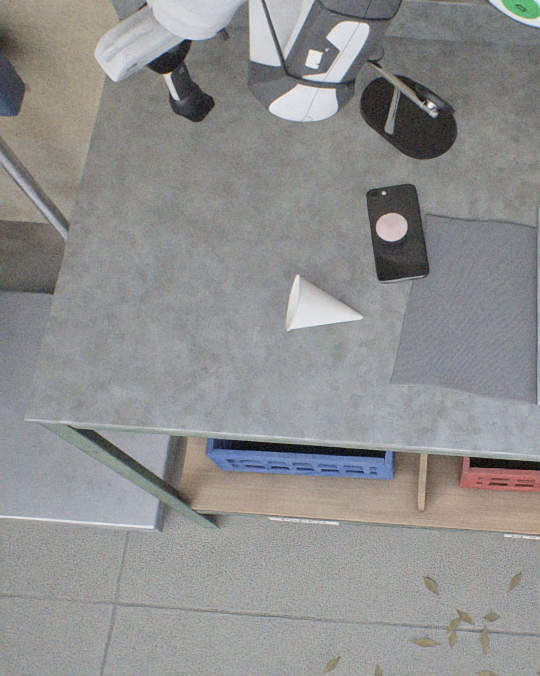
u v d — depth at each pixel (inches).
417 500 61.25
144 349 39.41
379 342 39.65
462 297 40.41
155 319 39.92
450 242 41.38
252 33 29.18
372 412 38.51
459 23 44.12
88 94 54.49
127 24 32.19
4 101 48.65
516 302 40.36
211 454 56.63
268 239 41.37
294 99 28.99
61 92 54.49
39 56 51.26
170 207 41.90
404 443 38.05
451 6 43.03
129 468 48.04
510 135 43.49
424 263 40.58
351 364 39.27
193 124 43.52
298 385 38.90
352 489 61.47
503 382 39.00
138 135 43.26
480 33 44.71
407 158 42.98
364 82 44.49
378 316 40.08
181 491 61.29
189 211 41.84
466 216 41.91
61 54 50.94
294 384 38.92
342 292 40.47
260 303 40.24
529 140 43.40
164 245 41.21
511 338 39.74
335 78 27.64
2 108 49.20
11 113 49.68
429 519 60.80
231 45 45.18
